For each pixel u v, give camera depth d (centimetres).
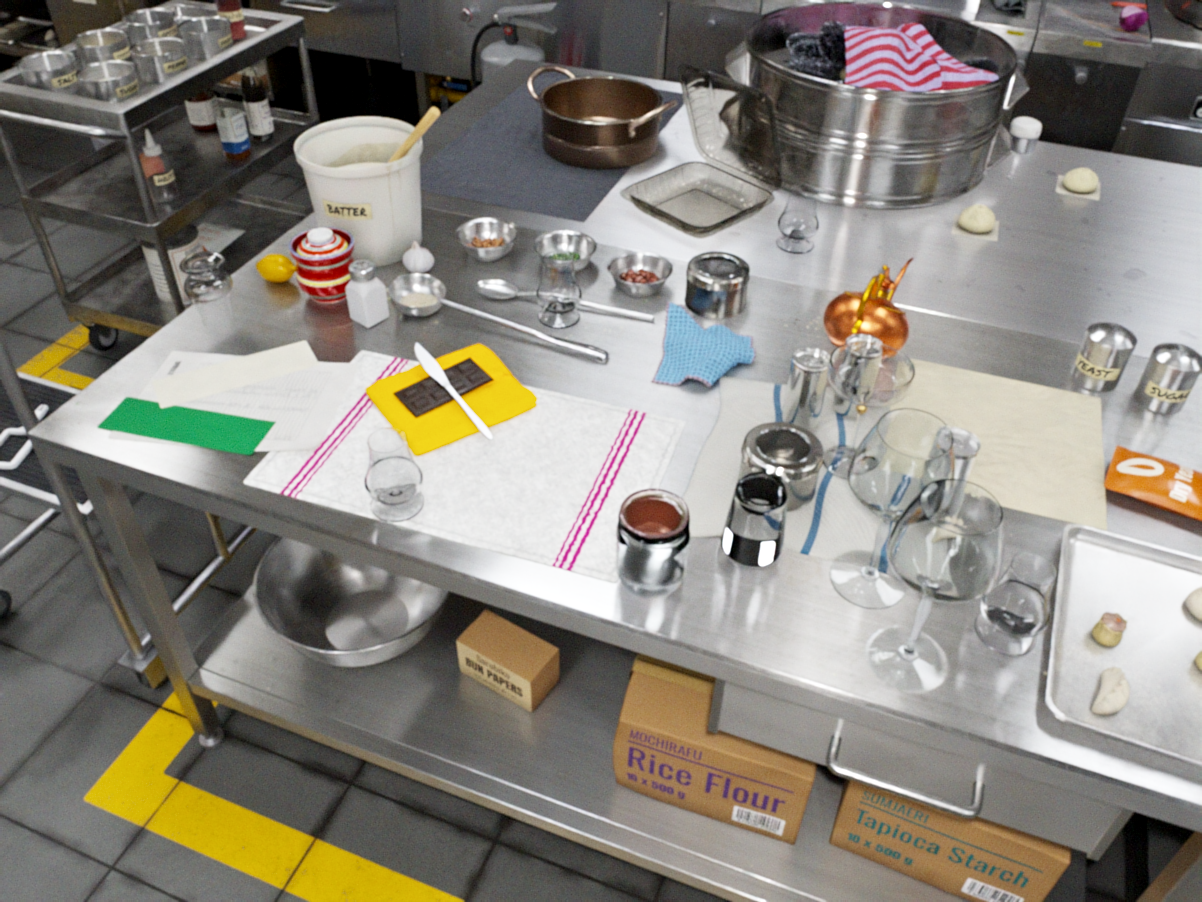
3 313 301.5
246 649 179.4
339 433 135.9
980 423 139.5
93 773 184.1
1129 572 117.9
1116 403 143.7
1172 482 125.3
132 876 169.3
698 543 121.3
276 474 129.4
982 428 138.7
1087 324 159.5
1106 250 178.1
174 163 272.0
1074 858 151.1
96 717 193.3
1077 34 269.5
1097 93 277.7
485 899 167.4
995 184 197.8
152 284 283.1
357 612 185.9
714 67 314.2
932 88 181.8
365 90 440.9
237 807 179.4
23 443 179.9
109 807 178.9
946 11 282.8
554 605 114.4
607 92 213.6
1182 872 107.1
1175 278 171.0
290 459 131.7
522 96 229.0
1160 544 122.0
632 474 130.3
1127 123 283.4
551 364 149.1
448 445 134.3
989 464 132.9
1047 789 105.0
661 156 205.3
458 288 165.1
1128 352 141.0
